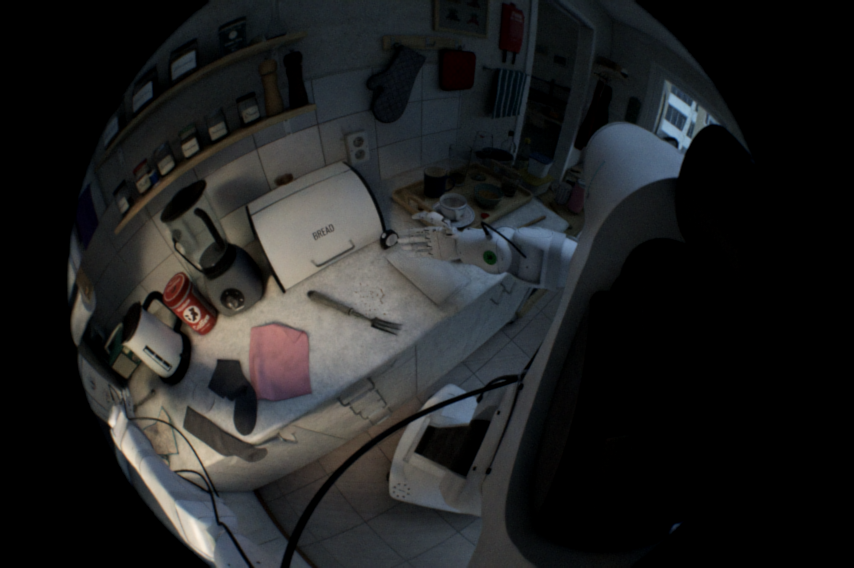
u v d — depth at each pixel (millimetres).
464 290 642
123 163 214
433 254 606
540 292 1530
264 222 566
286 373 493
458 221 787
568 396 93
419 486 732
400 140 883
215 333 537
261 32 296
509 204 871
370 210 684
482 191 862
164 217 309
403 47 557
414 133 897
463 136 1071
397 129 838
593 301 109
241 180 592
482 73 842
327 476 999
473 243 480
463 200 776
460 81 787
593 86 1398
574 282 125
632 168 78
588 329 100
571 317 128
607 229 91
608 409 71
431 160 1054
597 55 1093
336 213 639
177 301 410
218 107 368
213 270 473
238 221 669
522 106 1126
